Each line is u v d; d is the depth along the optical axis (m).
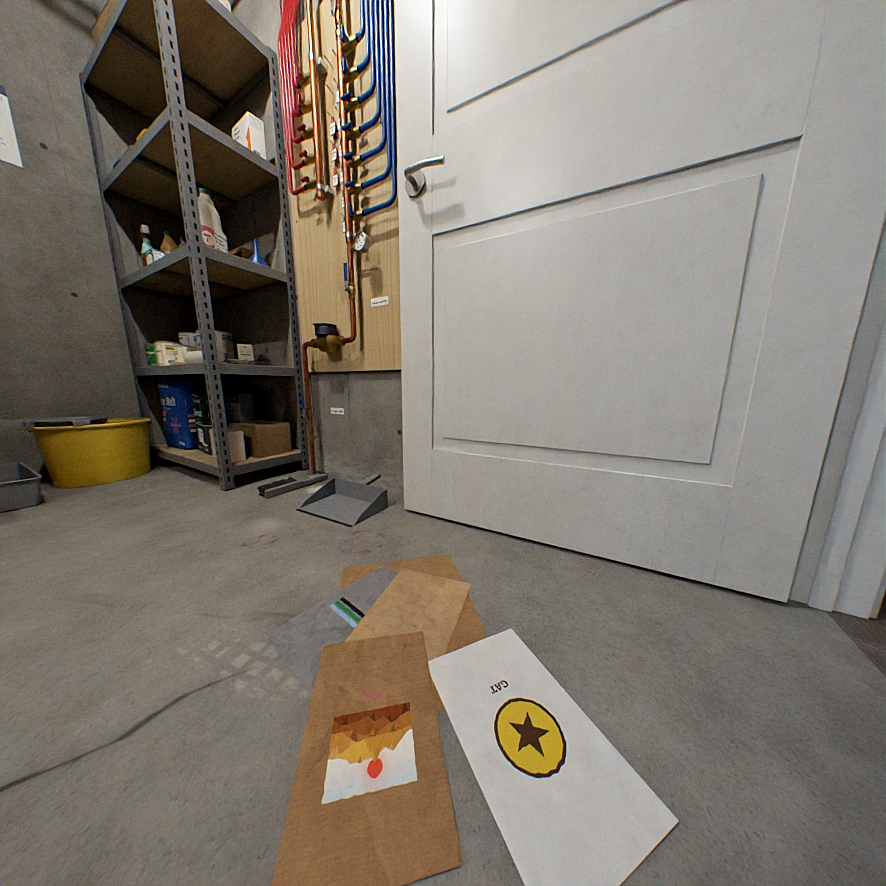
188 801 0.322
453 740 0.379
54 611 0.589
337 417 1.414
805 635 0.542
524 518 0.847
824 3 0.471
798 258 0.526
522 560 0.769
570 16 0.624
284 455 1.461
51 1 1.273
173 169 1.305
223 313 1.782
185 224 1.071
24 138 1.251
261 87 1.327
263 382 1.682
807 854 0.288
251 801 0.323
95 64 1.281
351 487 1.173
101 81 1.353
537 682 0.452
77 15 1.333
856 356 0.538
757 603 0.622
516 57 0.681
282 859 0.282
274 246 1.451
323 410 1.457
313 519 0.996
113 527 0.932
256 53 1.235
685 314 0.612
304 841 0.293
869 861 0.284
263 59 1.257
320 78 1.135
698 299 0.599
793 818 0.312
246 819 0.309
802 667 0.480
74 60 1.338
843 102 0.477
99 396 1.504
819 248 0.513
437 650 0.504
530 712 0.410
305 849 0.288
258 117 1.367
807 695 0.437
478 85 0.728
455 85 0.753
